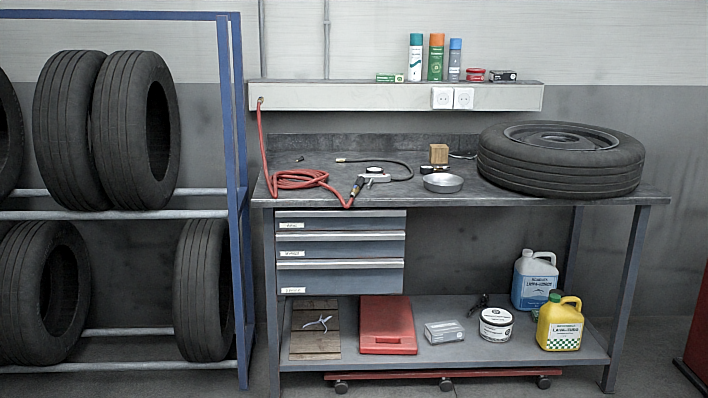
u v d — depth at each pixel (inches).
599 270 114.35
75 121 75.34
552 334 93.72
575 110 103.01
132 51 82.30
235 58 90.16
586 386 97.37
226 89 78.47
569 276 110.62
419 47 95.00
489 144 84.68
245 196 94.02
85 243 106.62
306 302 108.68
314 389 95.71
